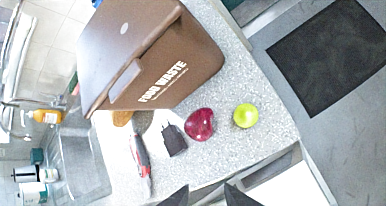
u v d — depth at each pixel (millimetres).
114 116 367
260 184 360
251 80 280
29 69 543
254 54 1199
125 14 192
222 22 322
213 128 306
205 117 285
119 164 435
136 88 225
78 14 487
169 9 150
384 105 698
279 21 1119
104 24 220
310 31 991
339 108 860
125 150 427
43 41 490
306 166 314
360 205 683
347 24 850
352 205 713
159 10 157
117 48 188
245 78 286
